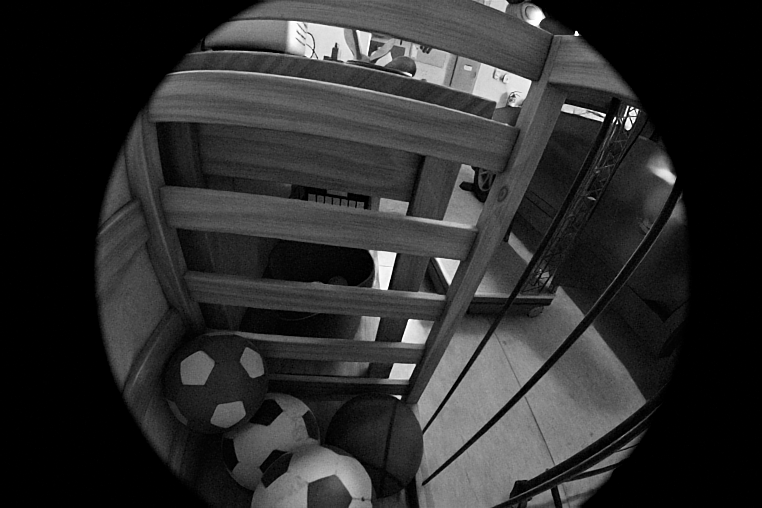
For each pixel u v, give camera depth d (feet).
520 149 1.109
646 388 3.729
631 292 3.903
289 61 0.999
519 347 4.021
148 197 1.054
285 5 0.751
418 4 0.797
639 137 3.819
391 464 1.587
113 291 0.987
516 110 7.598
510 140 1.129
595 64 0.685
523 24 0.843
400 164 1.416
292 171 1.380
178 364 1.284
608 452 0.602
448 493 2.266
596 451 1.530
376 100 0.992
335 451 1.359
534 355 3.941
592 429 3.029
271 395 1.834
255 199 1.186
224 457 1.519
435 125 1.069
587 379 3.722
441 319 1.797
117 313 1.020
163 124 1.084
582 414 3.202
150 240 1.183
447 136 1.100
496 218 1.310
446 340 1.885
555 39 0.861
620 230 4.153
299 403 1.876
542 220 6.284
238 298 1.534
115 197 0.932
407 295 1.666
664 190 3.313
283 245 2.565
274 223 1.268
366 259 2.746
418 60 11.595
